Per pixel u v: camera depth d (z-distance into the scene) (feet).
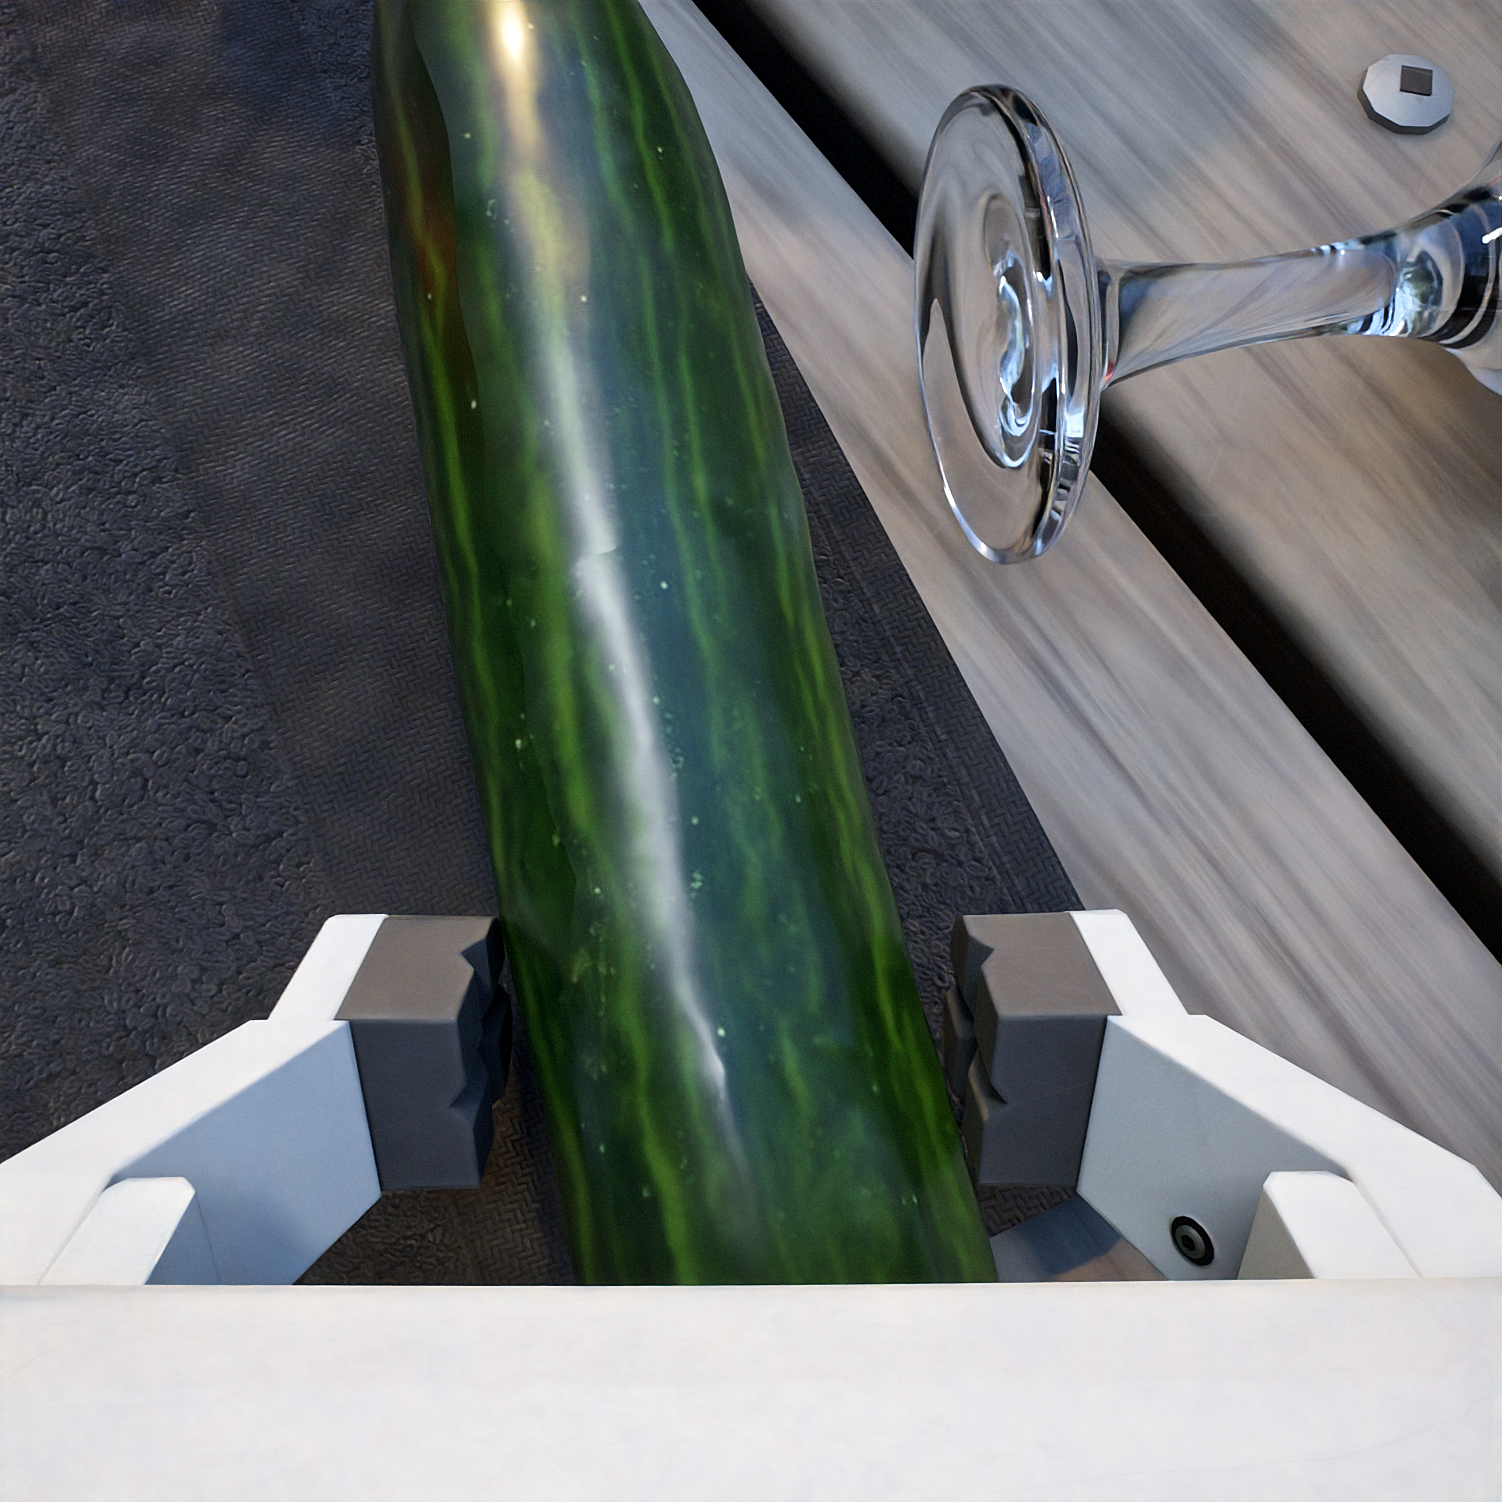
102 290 0.470
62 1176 0.219
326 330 0.465
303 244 0.476
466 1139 0.289
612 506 0.305
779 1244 0.261
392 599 0.435
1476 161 0.509
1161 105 0.516
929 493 0.464
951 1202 0.297
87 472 0.448
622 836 0.286
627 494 0.307
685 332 0.336
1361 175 0.506
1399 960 0.416
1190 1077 0.251
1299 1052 0.407
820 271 0.491
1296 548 0.459
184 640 0.430
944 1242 0.287
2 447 0.451
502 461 0.312
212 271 0.472
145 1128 0.232
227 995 0.396
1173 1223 0.264
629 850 0.285
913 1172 0.287
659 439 0.317
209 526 0.442
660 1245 0.264
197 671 0.427
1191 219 0.500
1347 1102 0.238
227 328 0.465
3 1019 0.393
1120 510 0.466
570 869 0.288
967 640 0.448
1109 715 0.440
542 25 0.351
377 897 0.405
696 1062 0.271
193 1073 0.251
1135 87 0.518
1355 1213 0.208
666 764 0.290
